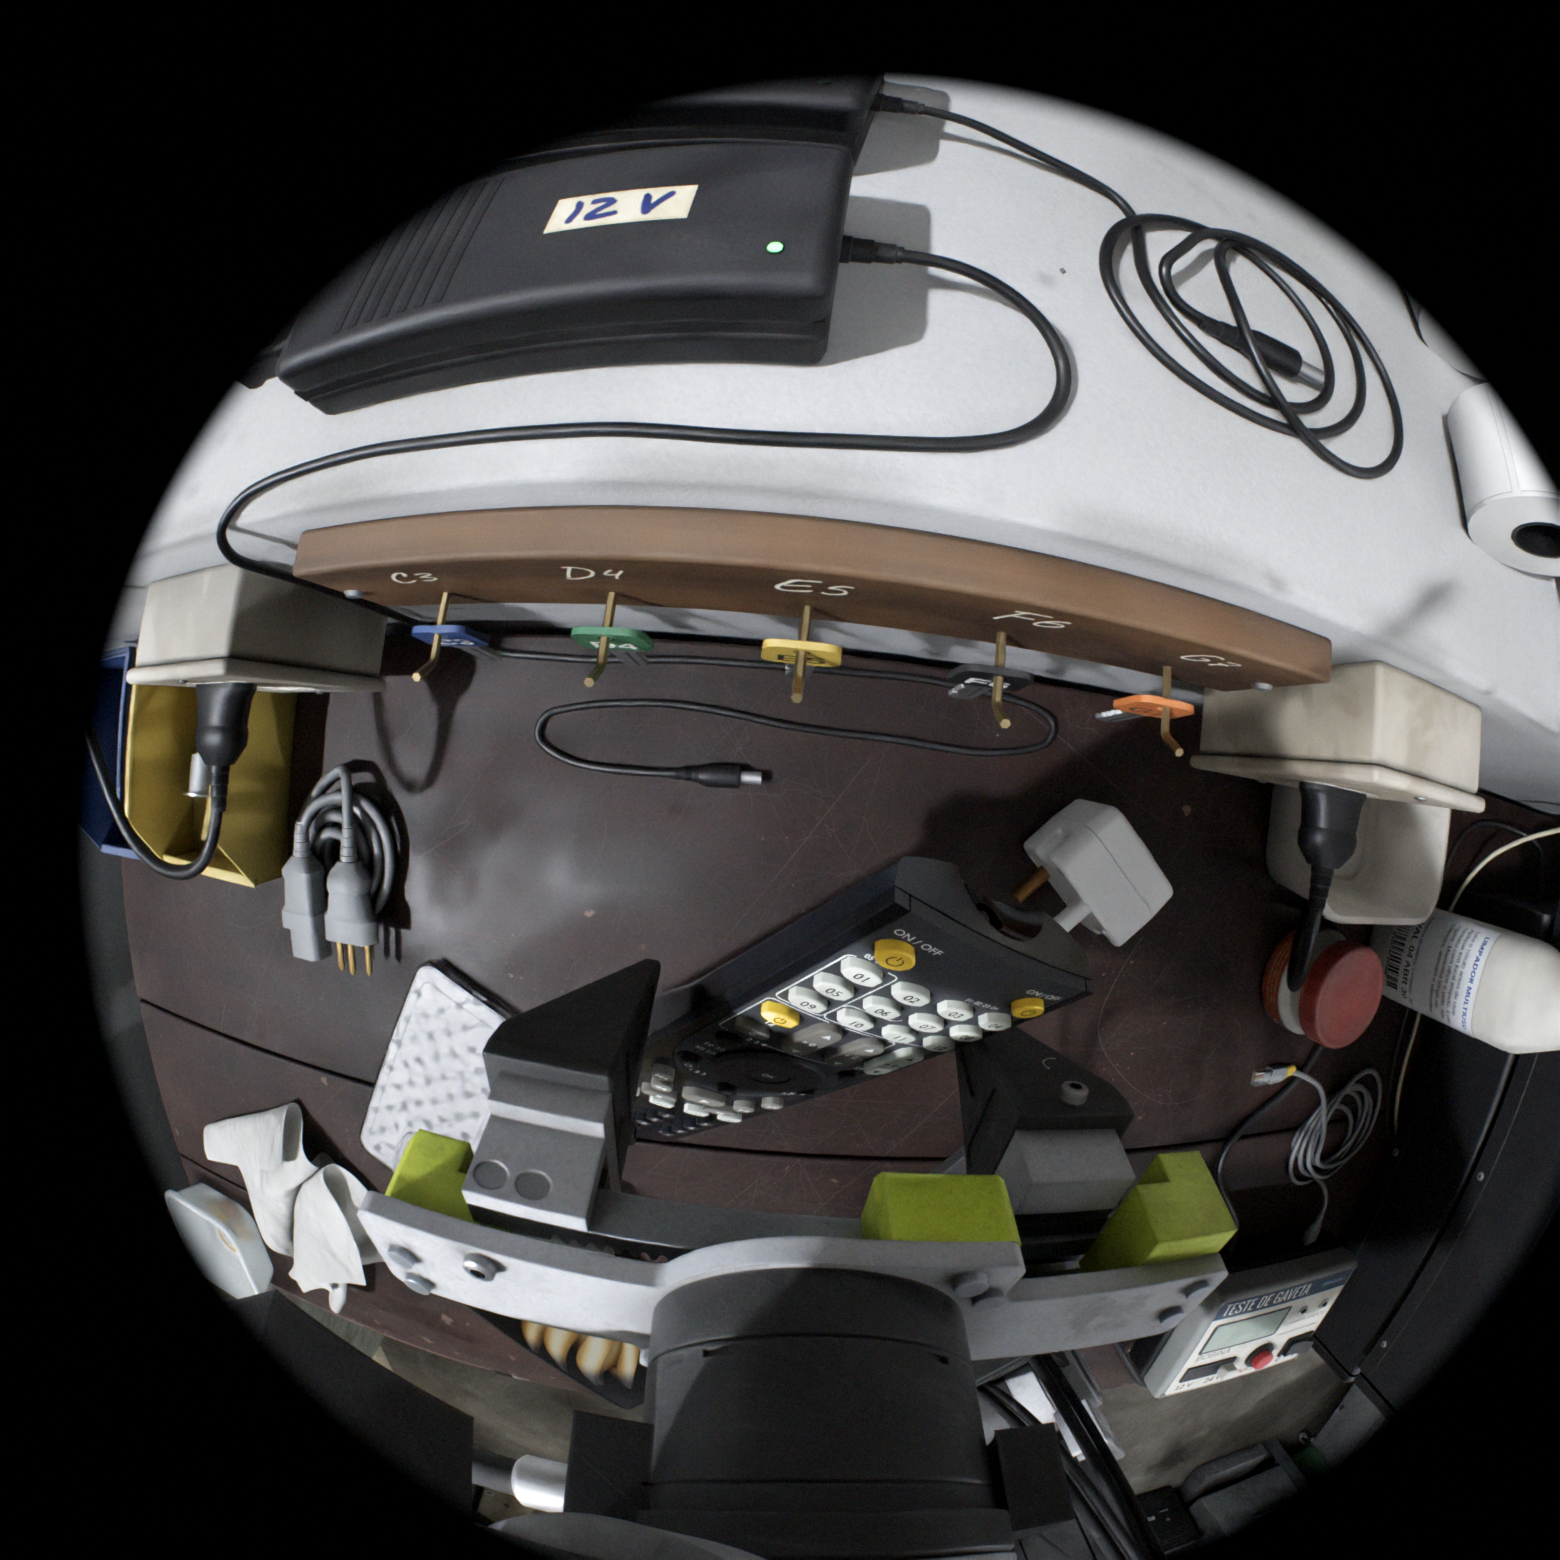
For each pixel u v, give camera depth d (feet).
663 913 1.062
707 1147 1.132
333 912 0.898
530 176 0.261
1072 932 1.136
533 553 0.464
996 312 0.417
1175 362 0.424
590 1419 0.223
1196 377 0.428
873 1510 0.177
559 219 0.275
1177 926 1.157
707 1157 1.126
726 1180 1.136
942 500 0.440
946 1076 1.148
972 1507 0.193
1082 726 1.090
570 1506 0.174
